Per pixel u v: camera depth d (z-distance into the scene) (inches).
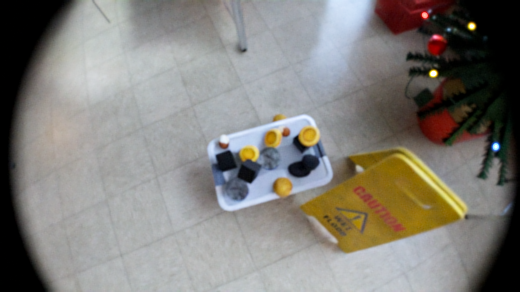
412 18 44.24
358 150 42.94
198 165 43.79
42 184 44.54
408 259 37.15
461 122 27.73
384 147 42.83
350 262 37.70
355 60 48.43
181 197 42.27
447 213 17.47
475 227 37.60
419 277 36.17
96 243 40.60
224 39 51.77
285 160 33.89
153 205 42.12
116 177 44.02
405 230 22.87
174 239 40.25
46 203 43.29
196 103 47.50
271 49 50.25
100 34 55.35
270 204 41.09
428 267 36.49
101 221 41.74
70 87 51.13
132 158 44.93
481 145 41.78
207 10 54.79
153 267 39.05
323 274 37.44
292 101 46.45
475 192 39.37
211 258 39.08
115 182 43.75
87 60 53.10
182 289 37.84
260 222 40.33
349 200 27.46
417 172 17.63
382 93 45.95
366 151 42.81
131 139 46.10
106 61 52.42
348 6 52.98
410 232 22.44
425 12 43.46
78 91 50.56
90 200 42.99
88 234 41.14
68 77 52.11
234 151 34.51
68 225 41.79
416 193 24.83
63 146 46.72
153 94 48.75
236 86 48.09
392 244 38.04
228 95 47.61
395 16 47.84
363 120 44.54
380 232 26.56
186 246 39.83
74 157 45.80
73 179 44.43
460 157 41.41
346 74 47.56
